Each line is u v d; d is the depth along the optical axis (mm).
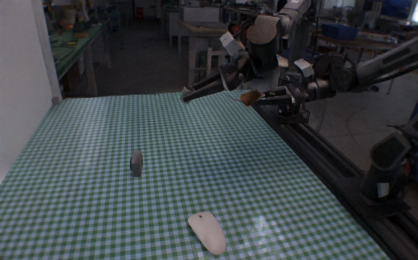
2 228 490
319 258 469
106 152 756
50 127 872
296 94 625
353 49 6693
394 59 454
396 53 448
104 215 546
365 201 541
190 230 523
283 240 507
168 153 767
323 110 2134
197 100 1136
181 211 569
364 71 523
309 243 500
